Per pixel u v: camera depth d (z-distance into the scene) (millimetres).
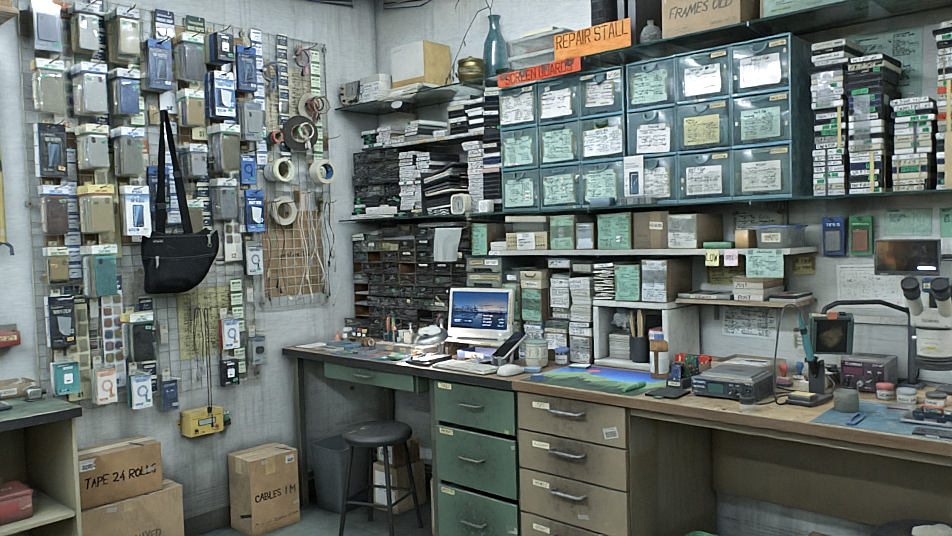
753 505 2752
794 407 2126
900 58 2355
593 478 2436
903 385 2329
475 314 3106
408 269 3685
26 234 2776
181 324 3215
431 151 3759
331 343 3491
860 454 2449
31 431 2690
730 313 2768
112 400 2907
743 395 2118
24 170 2769
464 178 3406
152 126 3117
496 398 2706
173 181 3161
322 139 3719
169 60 3057
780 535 2691
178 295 3204
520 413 2626
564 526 2525
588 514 2457
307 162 3681
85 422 2934
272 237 3428
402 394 4004
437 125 3594
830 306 2245
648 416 2317
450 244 3183
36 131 2751
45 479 2620
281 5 3564
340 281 3687
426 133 3554
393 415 4062
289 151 3577
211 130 3239
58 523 2558
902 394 2129
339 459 3459
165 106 3134
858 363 2289
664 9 2586
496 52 3290
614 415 2370
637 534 2400
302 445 3599
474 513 2811
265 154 3482
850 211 2477
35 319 2788
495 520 2742
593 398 2400
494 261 3190
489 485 2752
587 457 2448
